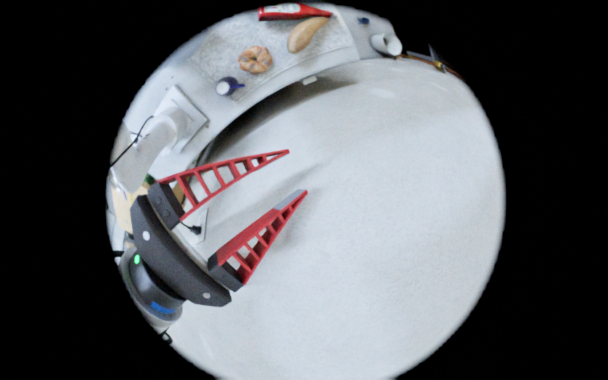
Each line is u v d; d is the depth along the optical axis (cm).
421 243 12.0
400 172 17.2
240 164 38.3
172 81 11.7
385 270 12.8
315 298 14.5
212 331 15.8
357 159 21.5
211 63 14.7
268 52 17.3
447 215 11.3
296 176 25.4
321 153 25.5
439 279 8.6
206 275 7.4
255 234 9.9
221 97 25.4
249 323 15.2
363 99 29.8
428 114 18.5
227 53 14.3
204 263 7.7
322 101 37.5
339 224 18.0
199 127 28.6
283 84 28.4
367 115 25.7
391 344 6.9
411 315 8.2
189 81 15.8
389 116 23.0
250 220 25.3
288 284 16.8
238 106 30.0
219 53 13.1
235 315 16.8
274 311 15.3
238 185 33.1
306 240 18.9
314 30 12.1
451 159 13.1
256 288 18.2
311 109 37.0
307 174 24.5
